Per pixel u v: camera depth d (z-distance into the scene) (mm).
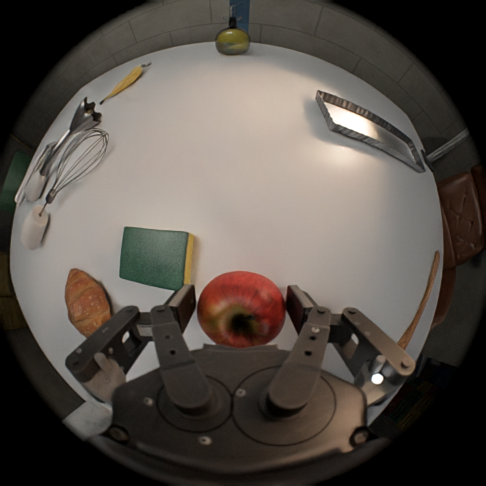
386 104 231
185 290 105
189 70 214
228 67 214
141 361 147
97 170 179
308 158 182
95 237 166
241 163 179
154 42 217
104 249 164
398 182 185
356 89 225
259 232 169
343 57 210
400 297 160
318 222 172
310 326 57
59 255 160
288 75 213
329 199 175
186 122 188
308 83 211
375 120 196
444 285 347
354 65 221
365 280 164
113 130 190
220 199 173
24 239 97
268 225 170
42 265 155
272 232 169
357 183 180
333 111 198
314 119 193
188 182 175
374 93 235
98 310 127
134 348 61
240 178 176
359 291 162
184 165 178
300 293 101
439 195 328
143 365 146
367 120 202
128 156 181
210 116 189
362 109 186
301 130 188
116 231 167
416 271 166
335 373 147
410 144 194
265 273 164
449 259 336
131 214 170
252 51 235
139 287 160
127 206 171
